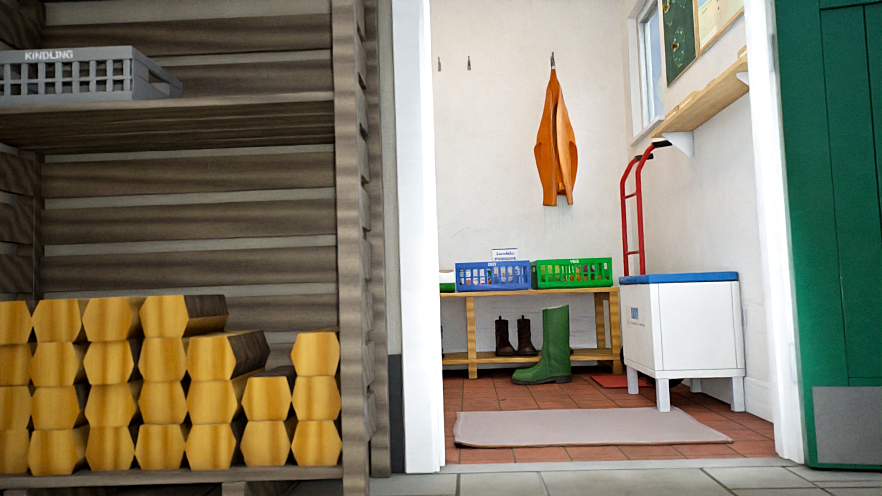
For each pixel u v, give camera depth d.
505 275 3.554
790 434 1.711
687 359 2.380
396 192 1.766
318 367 1.363
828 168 1.643
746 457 1.747
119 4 1.833
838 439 1.599
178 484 1.683
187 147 1.747
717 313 2.388
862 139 1.638
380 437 1.671
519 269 3.553
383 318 1.692
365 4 1.754
